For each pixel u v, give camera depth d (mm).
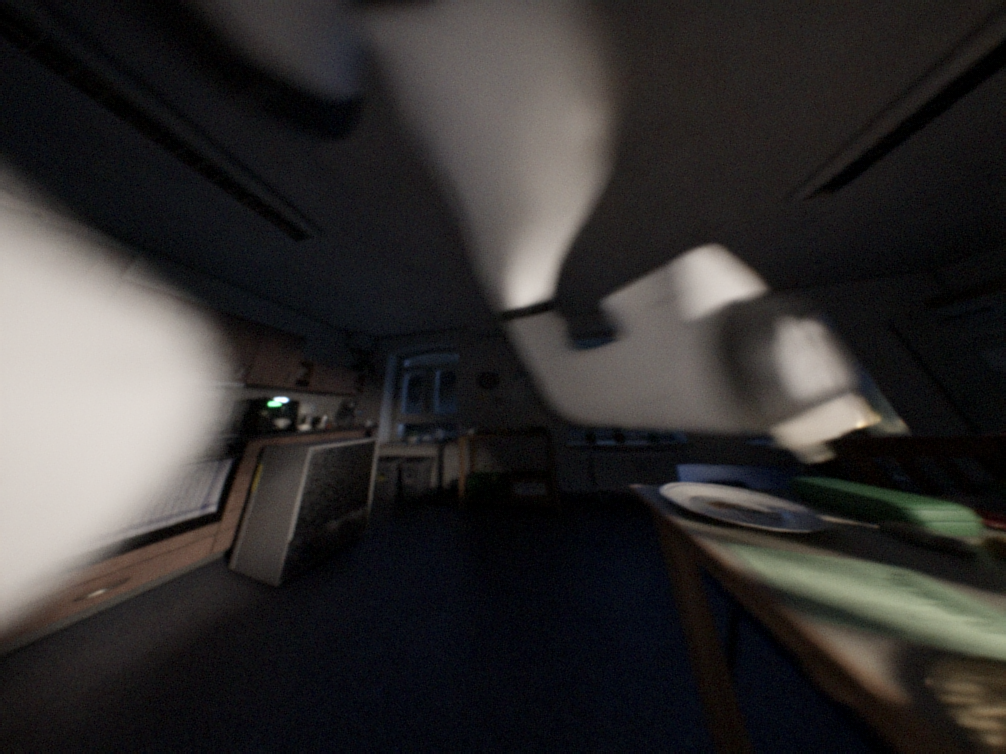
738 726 426
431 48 95
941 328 1571
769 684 585
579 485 1921
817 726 506
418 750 490
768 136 898
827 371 103
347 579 1021
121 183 991
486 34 84
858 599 249
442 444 2325
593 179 126
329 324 2526
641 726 515
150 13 97
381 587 965
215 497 1135
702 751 475
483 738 505
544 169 108
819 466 1474
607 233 1362
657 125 852
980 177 1094
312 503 1156
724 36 652
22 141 836
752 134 890
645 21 622
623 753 476
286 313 2095
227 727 537
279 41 109
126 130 815
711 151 944
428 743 500
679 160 975
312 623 805
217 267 1544
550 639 720
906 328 1718
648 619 777
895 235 1459
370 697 586
